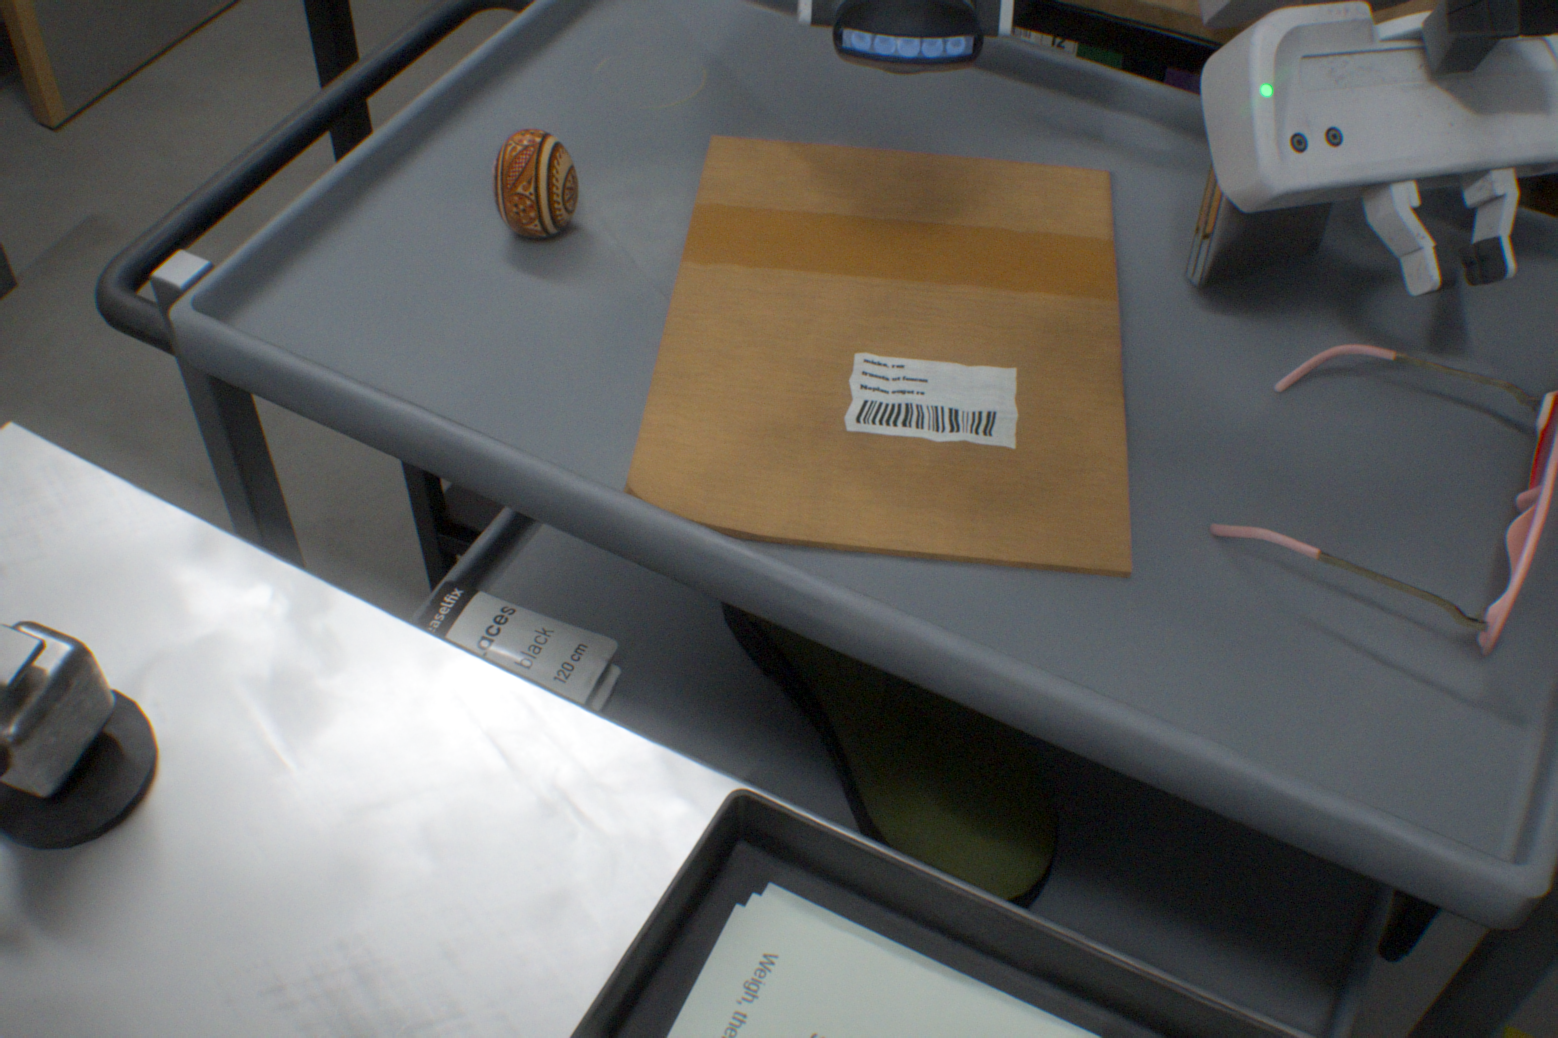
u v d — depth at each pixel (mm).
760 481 678
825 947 496
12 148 2295
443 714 564
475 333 745
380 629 589
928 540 658
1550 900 552
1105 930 926
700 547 634
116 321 790
